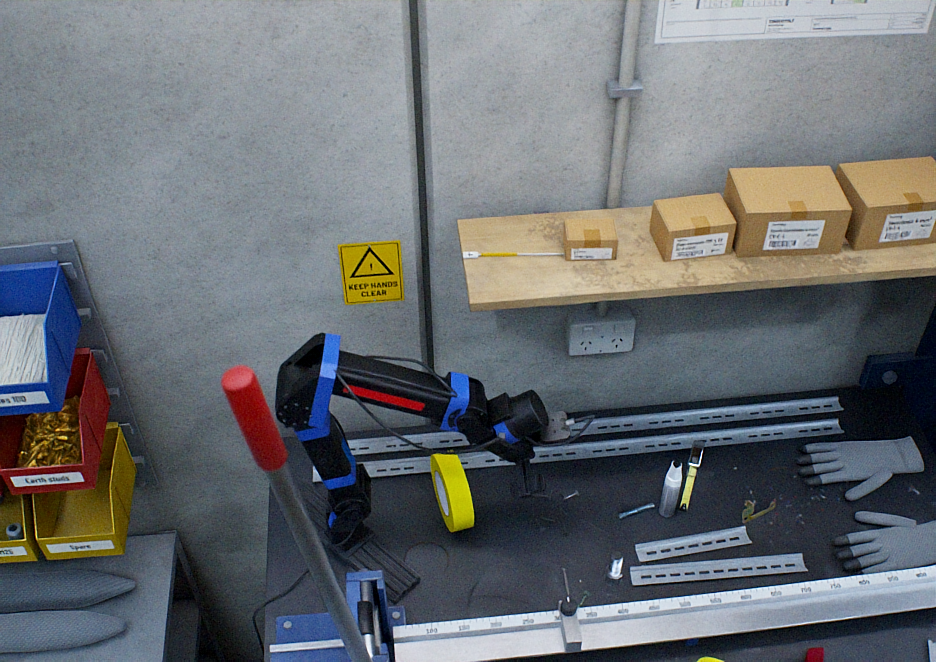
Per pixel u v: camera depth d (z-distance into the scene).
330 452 1.551
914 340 1.953
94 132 1.452
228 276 1.664
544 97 1.493
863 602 1.608
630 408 1.976
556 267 1.513
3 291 1.597
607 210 1.610
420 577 1.711
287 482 1.069
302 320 1.749
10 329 1.605
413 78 1.465
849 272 1.501
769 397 1.992
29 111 1.416
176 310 1.703
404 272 1.698
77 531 1.825
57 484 1.645
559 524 1.785
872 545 1.718
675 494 1.742
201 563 2.214
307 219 1.602
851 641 1.611
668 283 1.486
